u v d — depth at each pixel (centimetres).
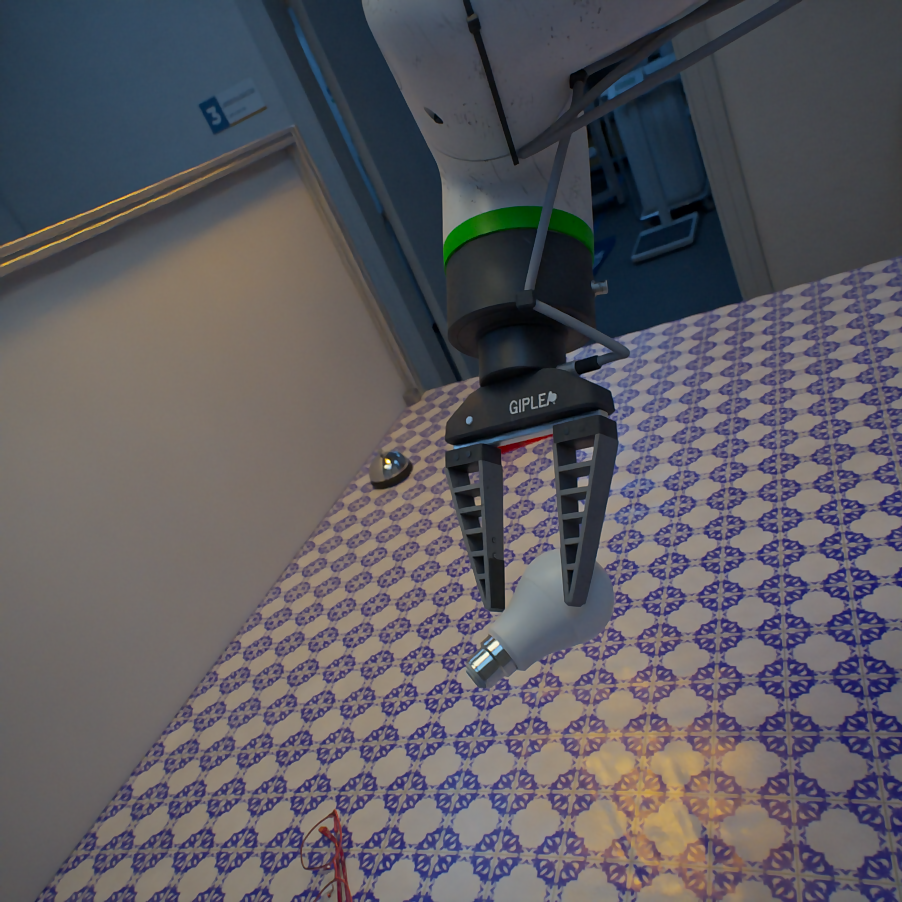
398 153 309.7
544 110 48.7
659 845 66.4
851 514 90.3
